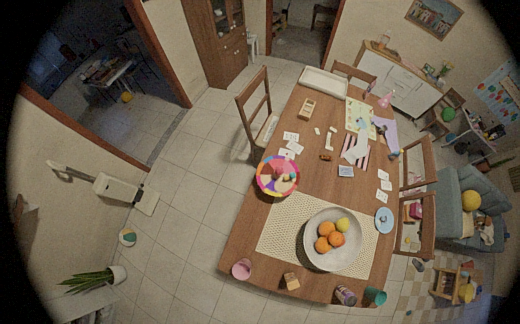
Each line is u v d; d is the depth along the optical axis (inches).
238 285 44.59
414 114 72.06
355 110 37.30
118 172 41.82
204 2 33.52
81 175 25.27
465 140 71.12
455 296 25.65
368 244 24.55
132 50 59.72
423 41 42.98
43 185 14.87
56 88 43.95
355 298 17.04
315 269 22.91
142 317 33.82
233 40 60.48
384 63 56.63
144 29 29.20
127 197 42.06
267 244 24.45
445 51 39.13
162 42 38.13
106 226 38.53
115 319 30.05
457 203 34.55
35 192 12.65
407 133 74.96
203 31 45.83
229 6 43.77
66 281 16.93
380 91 72.50
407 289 41.88
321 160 30.91
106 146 33.96
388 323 36.48
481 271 27.32
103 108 76.50
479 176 29.65
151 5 25.13
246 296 43.11
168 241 48.48
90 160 29.25
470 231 31.64
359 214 26.79
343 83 41.82
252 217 26.17
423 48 45.99
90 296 24.70
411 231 52.56
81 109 74.07
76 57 52.11
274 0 93.07
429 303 37.22
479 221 33.35
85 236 28.89
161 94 78.81
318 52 103.20
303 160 30.73
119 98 79.86
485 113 45.00
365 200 27.97
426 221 23.01
